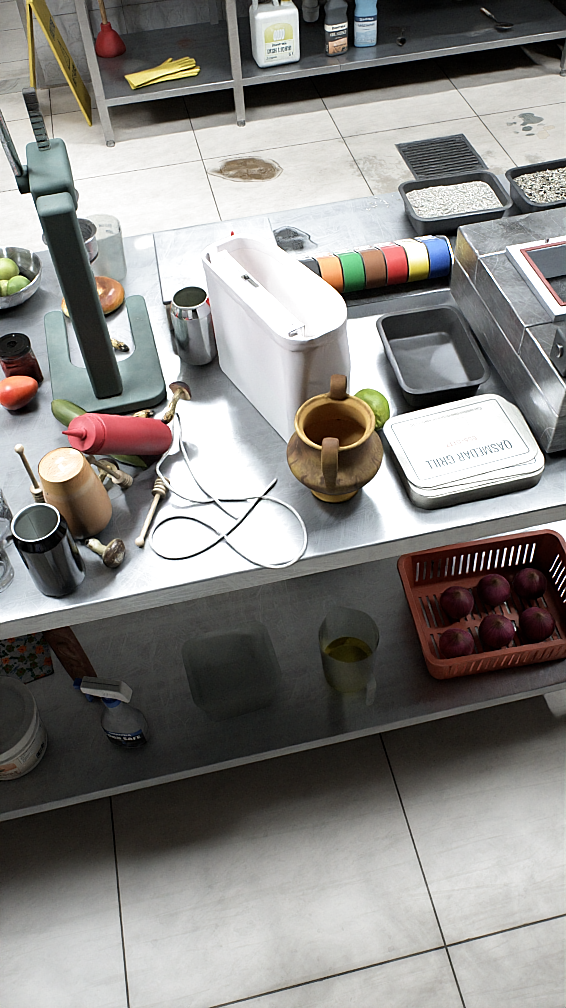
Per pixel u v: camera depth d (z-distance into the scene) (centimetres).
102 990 154.3
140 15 376.1
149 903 163.4
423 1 383.8
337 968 154.7
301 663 170.4
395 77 380.5
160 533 110.2
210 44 365.5
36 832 173.1
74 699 167.8
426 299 138.6
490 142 340.1
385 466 115.8
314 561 107.4
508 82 372.1
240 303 109.5
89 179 336.9
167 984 154.4
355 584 181.9
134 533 110.4
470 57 389.6
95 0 367.6
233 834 171.0
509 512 109.6
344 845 168.5
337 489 104.6
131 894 164.6
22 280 139.6
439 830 169.5
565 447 113.6
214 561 106.9
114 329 137.5
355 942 157.3
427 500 109.1
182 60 351.5
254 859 167.7
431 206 149.6
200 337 125.7
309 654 171.6
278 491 113.8
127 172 338.9
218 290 114.7
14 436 122.9
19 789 156.6
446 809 172.1
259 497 112.4
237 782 177.7
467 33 359.9
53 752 160.9
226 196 323.9
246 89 380.1
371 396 116.6
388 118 356.7
